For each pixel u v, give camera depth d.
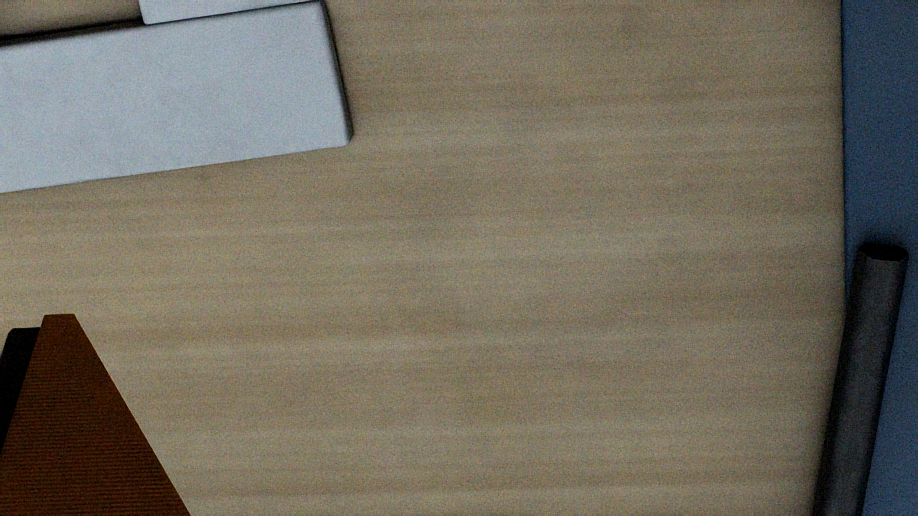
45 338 0.135
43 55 0.350
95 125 0.354
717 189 0.355
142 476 0.122
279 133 0.352
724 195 0.355
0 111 0.354
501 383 0.370
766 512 0.376
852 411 0.359
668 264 0.360
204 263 0.366
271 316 0.368
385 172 0.358
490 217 0.359
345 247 0.363
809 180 0.353
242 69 0.349
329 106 0.350
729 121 0.351
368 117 0.354
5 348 0.136
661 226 0.358
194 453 0.379
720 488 0.375
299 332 0.369
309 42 0.346
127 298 0.369
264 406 0.375
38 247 0.367
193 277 0.367
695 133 0.352
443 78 0.351
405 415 0.373
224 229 0.363
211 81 0.350
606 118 0.352
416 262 0.363
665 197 0.356
